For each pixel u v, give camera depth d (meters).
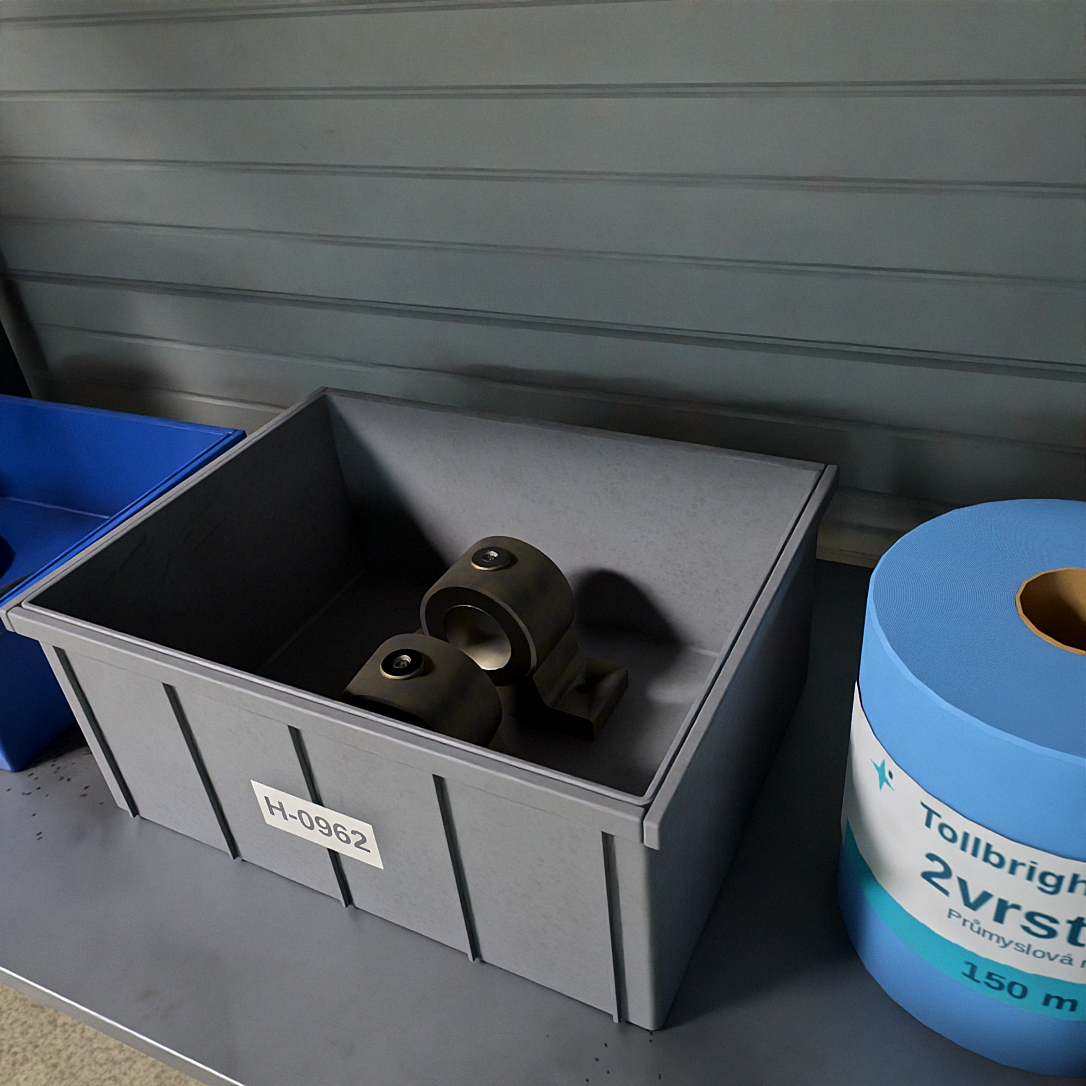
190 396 1.118
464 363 0.930
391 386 0.983
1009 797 0.388
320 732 0.476
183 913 0.587
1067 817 0.378
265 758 0.531
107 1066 0.712
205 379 1.090
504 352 0.904
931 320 0.729
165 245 1.008
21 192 1.053
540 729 0.680
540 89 0.761
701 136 0.727
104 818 0.653
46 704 0.706
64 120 0.975
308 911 0.580
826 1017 0.501
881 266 0.723
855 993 0.510
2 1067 0.718
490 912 0.510
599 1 0.707
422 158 0.833
